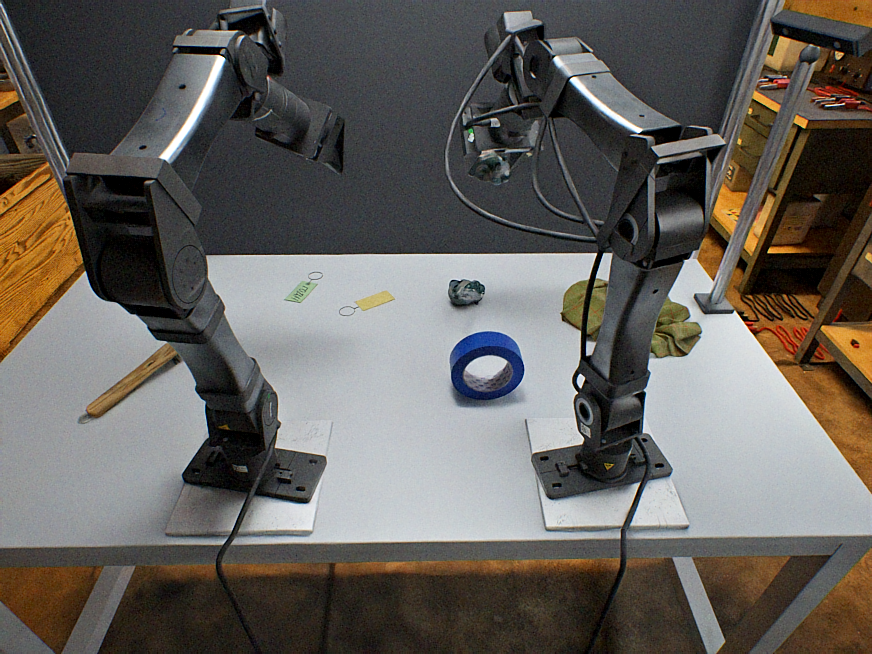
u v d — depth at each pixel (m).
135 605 1.403
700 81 1.051
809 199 2.389
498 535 0.711
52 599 1.414
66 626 1.362
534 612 1.395
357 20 0.976
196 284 0.516
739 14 0.982
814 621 1.382
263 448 0.711
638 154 0.513
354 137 1.105
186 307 0.503
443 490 0.765
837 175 2.224
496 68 0.737
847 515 0.738
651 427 0.859
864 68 2.269
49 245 2.453
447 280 1.188
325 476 0.782
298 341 1.021
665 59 1.026
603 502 0.740
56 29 0.975
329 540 0.704
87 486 0.767
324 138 0.748
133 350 0.998
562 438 0.828
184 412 0.878
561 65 0.612
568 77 0.600
